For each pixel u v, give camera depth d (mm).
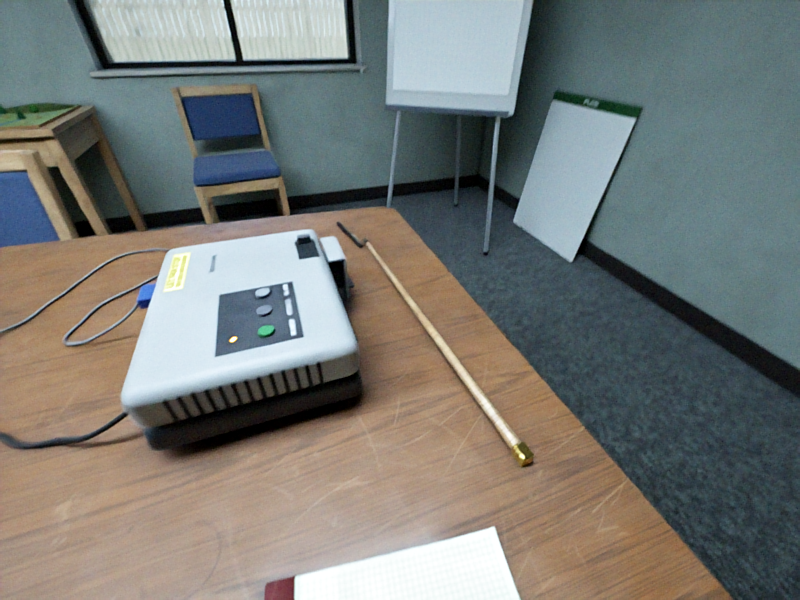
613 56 1795
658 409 1335
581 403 1355
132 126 2176
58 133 1620
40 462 388
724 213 1486
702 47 1440
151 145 2260
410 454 397
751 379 1452
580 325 1713
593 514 349
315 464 388
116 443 406
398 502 357
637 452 1199
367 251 759
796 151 1247
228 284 473
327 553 322
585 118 1997
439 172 3033
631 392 1397
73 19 1853
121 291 640
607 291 1937
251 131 2292
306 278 485
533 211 2436
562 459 394
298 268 505
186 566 314
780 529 1016
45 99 1983
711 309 1608
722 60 1389
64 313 590
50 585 303
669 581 307
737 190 1428
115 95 2071
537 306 1829
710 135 1476
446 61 1849
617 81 1802
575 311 1798
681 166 1604
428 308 605
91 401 451
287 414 411
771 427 1277
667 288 1778
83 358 510
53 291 639
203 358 367
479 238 2420
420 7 1781
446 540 327
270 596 294
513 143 2648
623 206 1912
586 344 1609
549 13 2108
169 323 410
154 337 391
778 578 925
